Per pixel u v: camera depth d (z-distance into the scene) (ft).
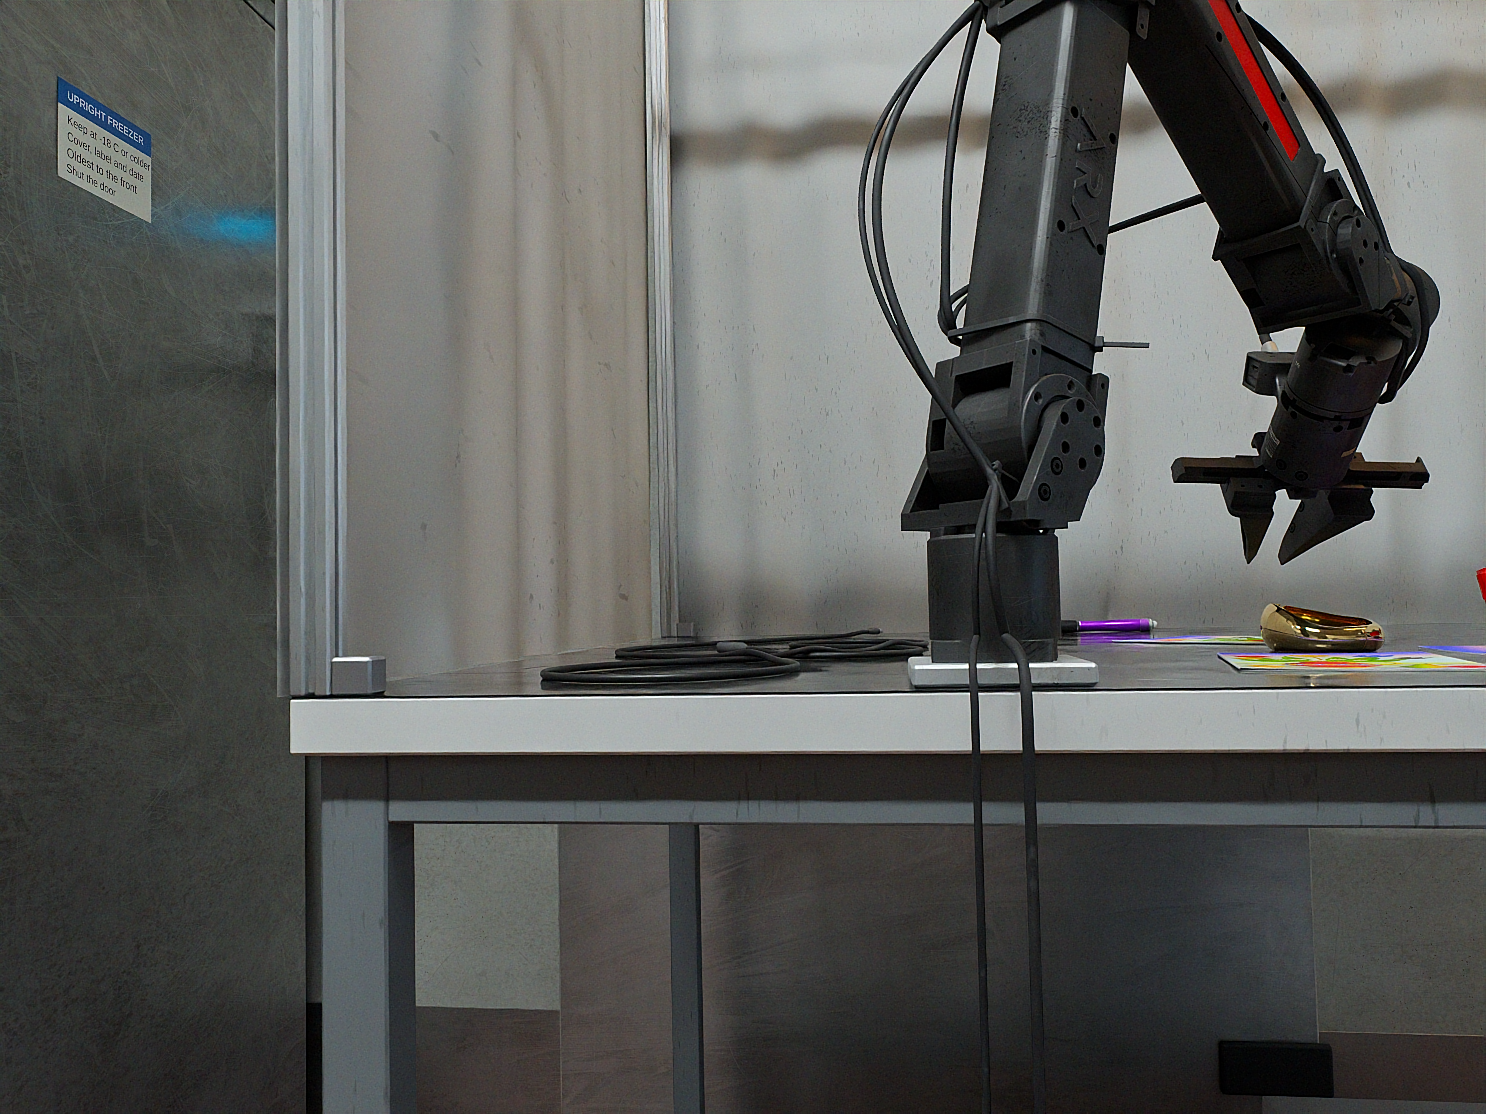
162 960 4.269
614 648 3.488
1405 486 2.623
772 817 1.652
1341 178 2.278
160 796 4.283
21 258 3.659
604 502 3.823
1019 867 5.092
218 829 4.646
